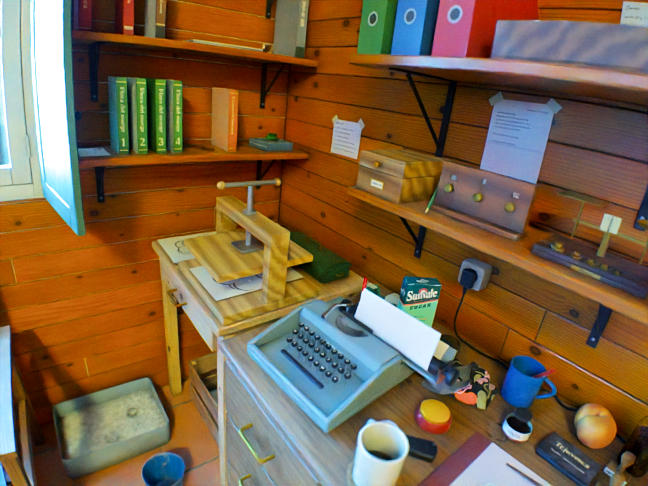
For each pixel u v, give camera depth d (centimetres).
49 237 118.9
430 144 105.4
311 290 114.2
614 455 66.9
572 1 71.3
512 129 86.5
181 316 161.9
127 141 110.2
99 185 123.5
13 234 111.4
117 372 151.0
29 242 115.3
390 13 76.5
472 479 61.4
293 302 110.7
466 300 103.0
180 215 146.2
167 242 138.1
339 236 142.9
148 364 159.3
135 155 110.8
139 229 137.9
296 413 72.5
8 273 113.8
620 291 56.0
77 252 126.3
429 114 104.3
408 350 78.8
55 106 82.9
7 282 114.3
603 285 57.6
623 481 54.6
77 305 132.1
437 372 74.5
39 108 95.9
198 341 172.1
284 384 75.9
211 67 134.0
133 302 145.8
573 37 50.6
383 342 85.1
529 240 74.6
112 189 127.1
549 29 53.0
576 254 62.6
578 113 74.6
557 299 83.4
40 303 123.4
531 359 81.9
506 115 87.1
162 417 147.2
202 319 107.0
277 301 106.5
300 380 78.1
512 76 60.9
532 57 55.8
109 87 112.1
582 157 75.4
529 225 84.8
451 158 101.1
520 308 90.9
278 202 173.5
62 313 129.4
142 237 139.6
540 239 76.0
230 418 94.3
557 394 85.5
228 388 91.0
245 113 148.5
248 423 84.1
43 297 123.4
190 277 113.7
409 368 83.3
